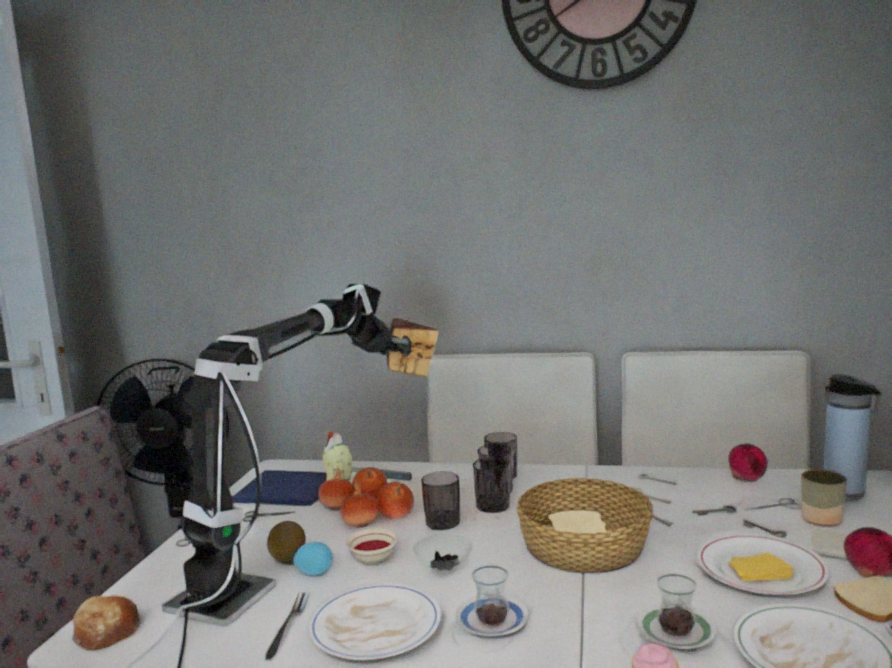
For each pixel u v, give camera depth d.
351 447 2.351
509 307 2.160
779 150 1.936
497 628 1.138
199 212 2.292
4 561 1.452
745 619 1.095
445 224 2.149
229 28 2.158
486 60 2.035
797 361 1.923
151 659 1.115
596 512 1.483
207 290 2.340
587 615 1.165
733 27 1.899
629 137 2.002
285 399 2.363
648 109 1.978
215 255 2.310
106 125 2.295
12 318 2.081
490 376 2.088
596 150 2.026
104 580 1.702
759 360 1.942
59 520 1.598
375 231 2.194
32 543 1.521
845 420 1.476
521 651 1.084
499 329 2.180
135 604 1.211
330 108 2.147
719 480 1.655
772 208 1.967
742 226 1.991
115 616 1.158
